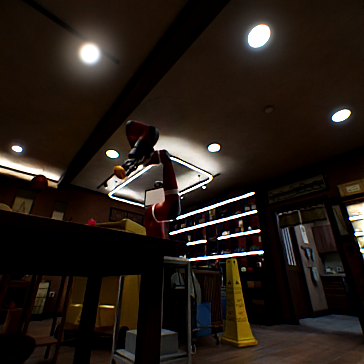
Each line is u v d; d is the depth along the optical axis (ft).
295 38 6.658
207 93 8.606
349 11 5.989
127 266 2.306
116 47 6.984
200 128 10.527
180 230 20.393
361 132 10.638
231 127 10.430
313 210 12.877
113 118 9.373
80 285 8.050
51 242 1.911
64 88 8.478
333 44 6.807
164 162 4.964
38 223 1.702
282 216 14.347
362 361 6.153
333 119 9.721
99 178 15.648
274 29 6.433
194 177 15.302
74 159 13.120
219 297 10.320
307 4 5.853
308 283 15.880
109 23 6.345
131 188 17.198
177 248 2.556
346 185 10.933
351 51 7.001
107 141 11.584
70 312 7.680
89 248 2.108
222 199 18.639
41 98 8.952
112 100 8.998
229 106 9.213
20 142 11.747
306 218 13.097
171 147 12.010
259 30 6.395
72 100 9.027
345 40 6.692
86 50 6.515
